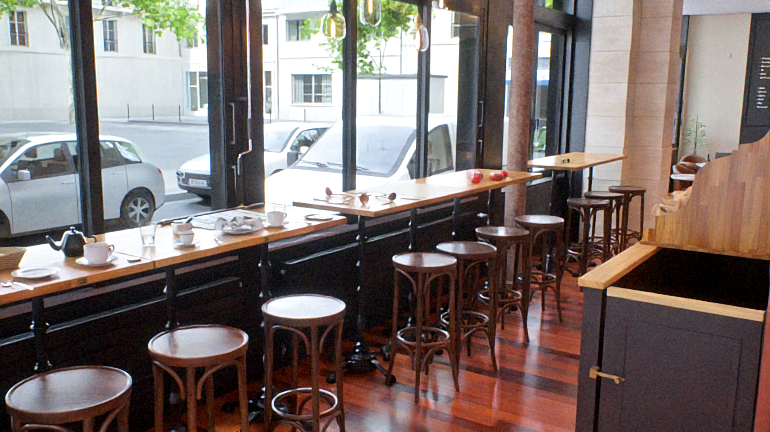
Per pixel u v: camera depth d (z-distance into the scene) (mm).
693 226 3840
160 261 2840
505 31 6906
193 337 2870
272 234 3366
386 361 4823
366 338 5269
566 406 4159
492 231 5155
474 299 5293
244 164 4200
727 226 3744
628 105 8312
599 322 3248
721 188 3736
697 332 2986
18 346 3074
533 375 4612
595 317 3255
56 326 3260
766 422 2748
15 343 3057
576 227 8741
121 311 3487
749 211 3675
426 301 4456
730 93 13161
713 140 13432
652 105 8394
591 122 8483
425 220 6009
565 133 8579
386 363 4787
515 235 4983
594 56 8354
